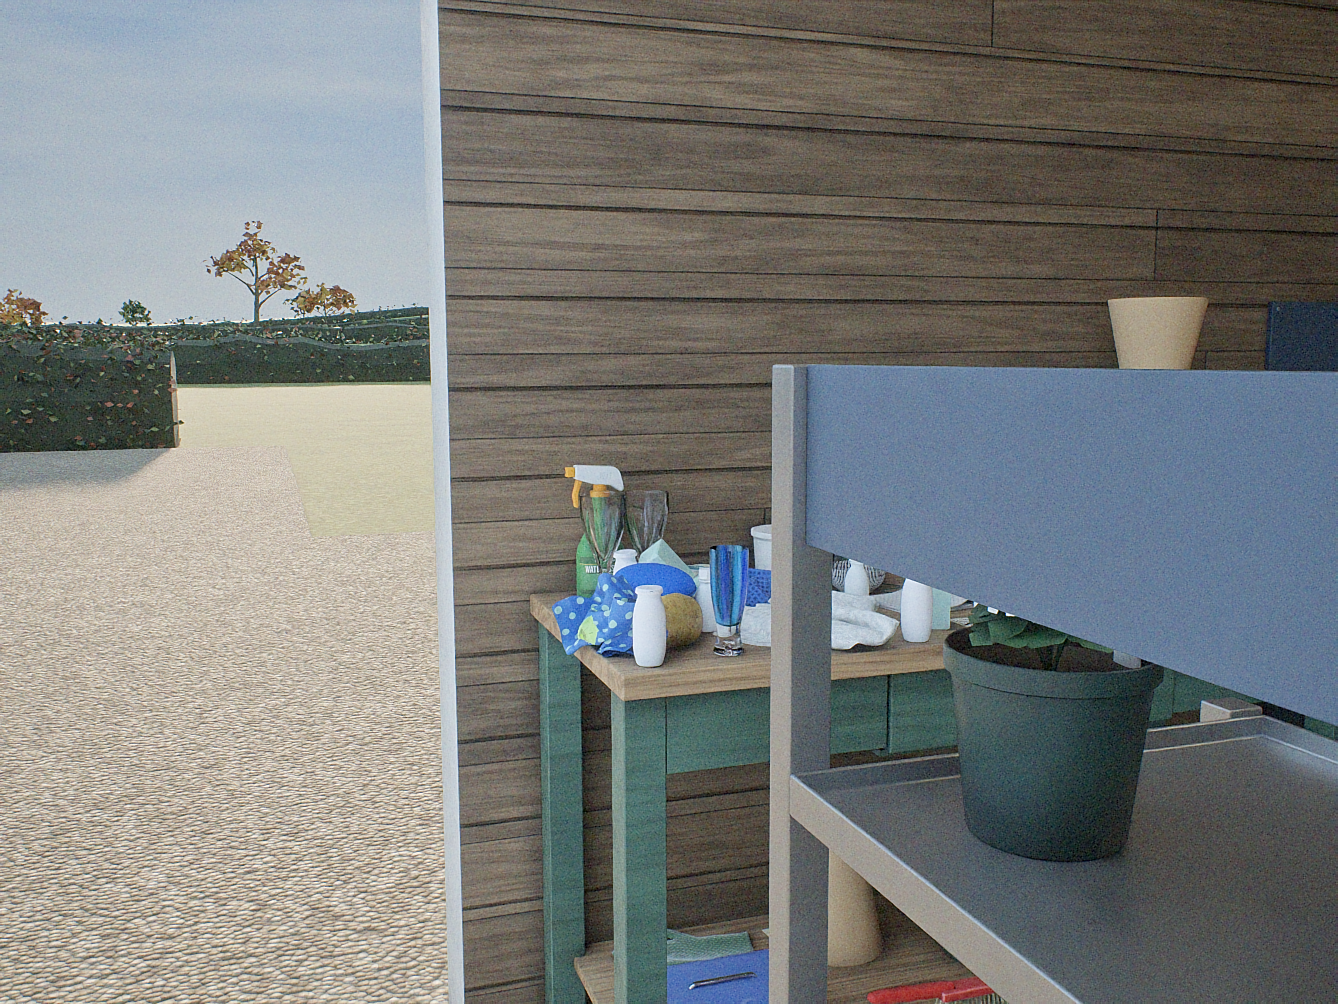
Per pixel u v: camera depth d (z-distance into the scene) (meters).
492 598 2.032
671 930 2.149
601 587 1.701
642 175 2.031
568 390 2.034
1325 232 2.514
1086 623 0.485
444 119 1.917
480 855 2.078
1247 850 0.668
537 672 2.073
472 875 2.078
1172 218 2.386
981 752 0.665
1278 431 0.389
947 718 1.723
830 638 0.750
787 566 0.739
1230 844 0.676
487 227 1.959
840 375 0.682
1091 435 0.477
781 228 2.123
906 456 0.616
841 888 2.048
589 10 1.971
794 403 0.724
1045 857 0.654
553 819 2.032
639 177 2.030
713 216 2.080
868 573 2.015
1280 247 2.480
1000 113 2.236
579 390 2.040
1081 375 0.482
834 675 1.628
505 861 2.094
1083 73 2.283
